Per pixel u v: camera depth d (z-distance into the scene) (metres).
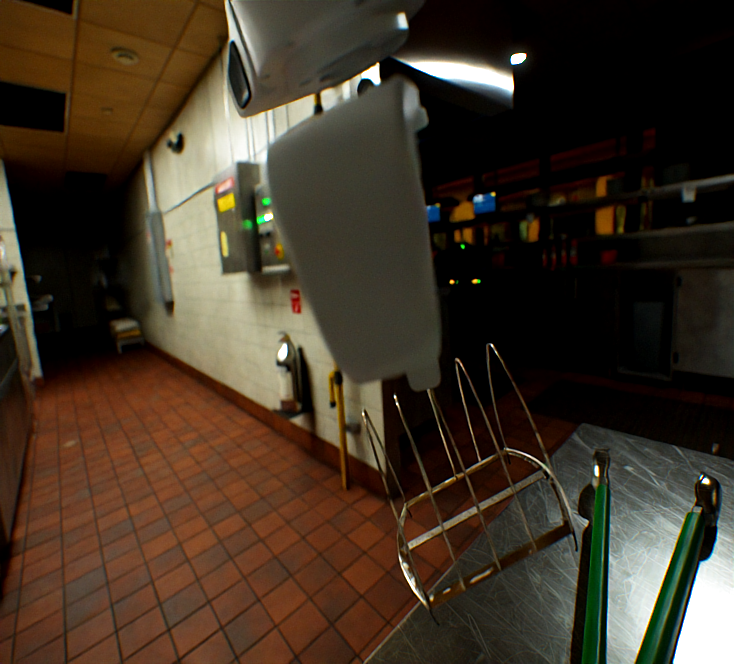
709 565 0.312
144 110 3.863
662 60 3.329
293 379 2.472
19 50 2.708
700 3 2.949
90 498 2.369
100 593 1.633
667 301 3.180
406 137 0.100
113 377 5.347
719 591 0.289
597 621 0.245
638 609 0.281
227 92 2.945
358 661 1.254
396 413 2.077
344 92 1.887
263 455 2.706
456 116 3.071
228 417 3.476
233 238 2.683
